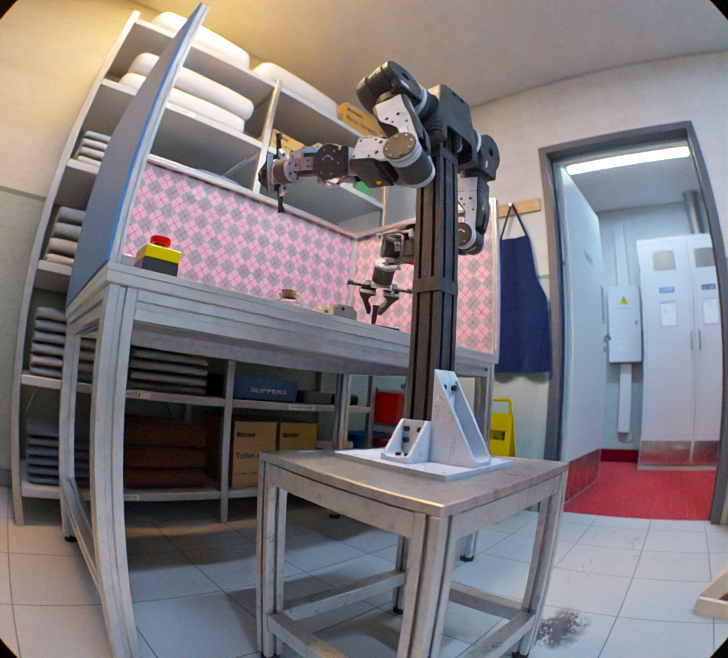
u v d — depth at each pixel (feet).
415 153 1.960
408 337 3.459
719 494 4.143
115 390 1.818
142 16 5.305
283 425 6.003
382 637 2.585
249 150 5.789
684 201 10.462
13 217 4.150
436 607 1.419
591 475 7.981
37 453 3.439
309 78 8.052
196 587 3.019
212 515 5.197
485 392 4.517
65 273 3.703
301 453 2.453
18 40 3.625
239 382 5.547
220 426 5.197
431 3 5.635
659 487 7.066
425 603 1.375
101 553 1.620
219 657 2.033
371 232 6.392
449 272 2.502
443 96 2.495
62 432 3.268
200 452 5.051
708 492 5.874
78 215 3.947
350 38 6.748
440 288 2.417
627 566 3.493
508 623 2.083
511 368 7.059
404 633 1.407
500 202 7.821
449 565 1.448
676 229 10.667
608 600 2.807
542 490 2.099
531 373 6.907
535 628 2.192
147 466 4.476
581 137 6.671
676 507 5.384
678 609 2.243
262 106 6.421
